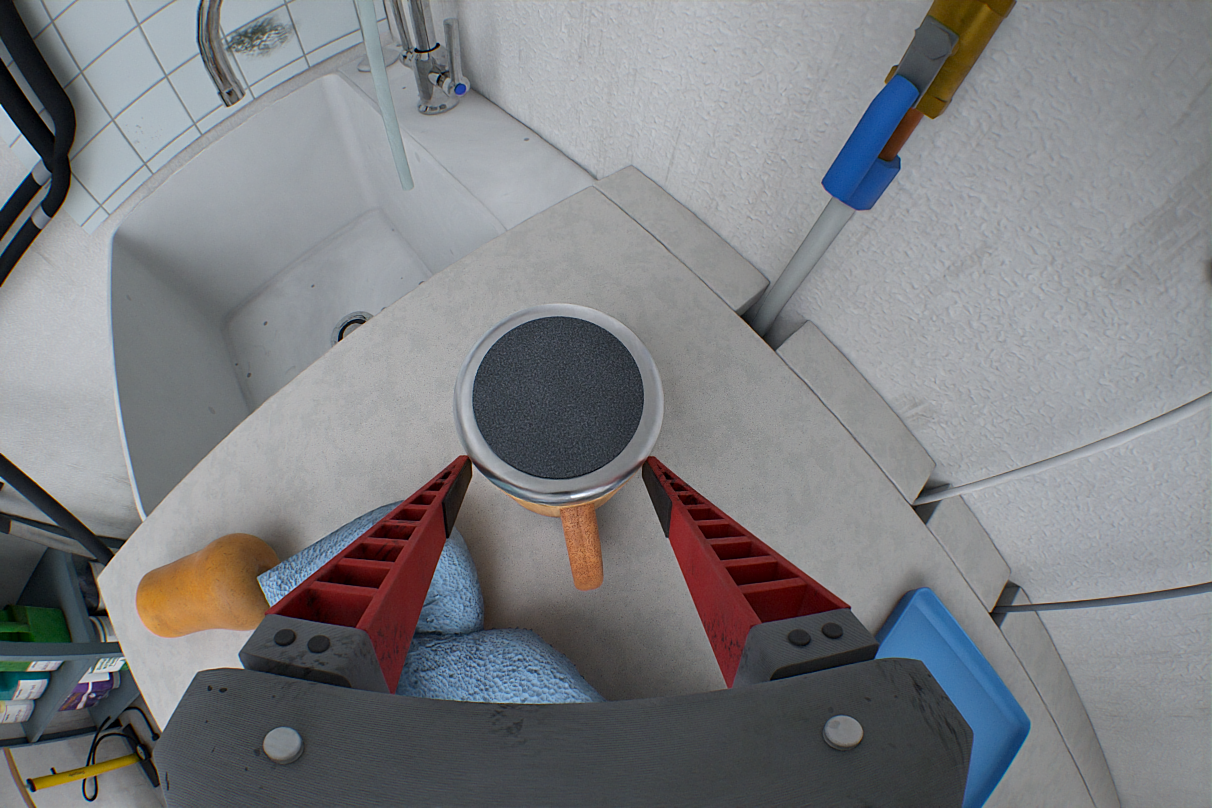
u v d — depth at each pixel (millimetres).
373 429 258
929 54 96
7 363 270
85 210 302
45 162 182
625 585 240
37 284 280
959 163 153
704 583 103
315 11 386
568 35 291
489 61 396
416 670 177
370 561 91
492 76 414
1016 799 177
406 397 267
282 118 476
